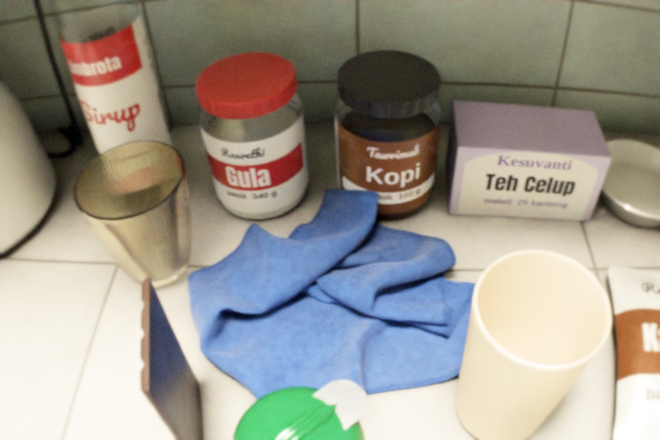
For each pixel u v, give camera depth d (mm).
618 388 338
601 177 432
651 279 396
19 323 419
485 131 442
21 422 356
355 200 460
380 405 365
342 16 494
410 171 439
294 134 442
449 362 381
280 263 411
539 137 435
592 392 357
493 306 322
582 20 472
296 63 533
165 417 268
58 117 589
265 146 429
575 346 304
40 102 574
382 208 465
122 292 440
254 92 410
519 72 522
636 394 324
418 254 433
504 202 466
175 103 572
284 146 439
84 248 475
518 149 425
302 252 414
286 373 380
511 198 462
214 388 379
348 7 487
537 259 299
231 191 465
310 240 459
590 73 513
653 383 324
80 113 585
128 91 412
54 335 411
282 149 439
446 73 530
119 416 363
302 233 467
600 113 546
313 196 507
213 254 465
